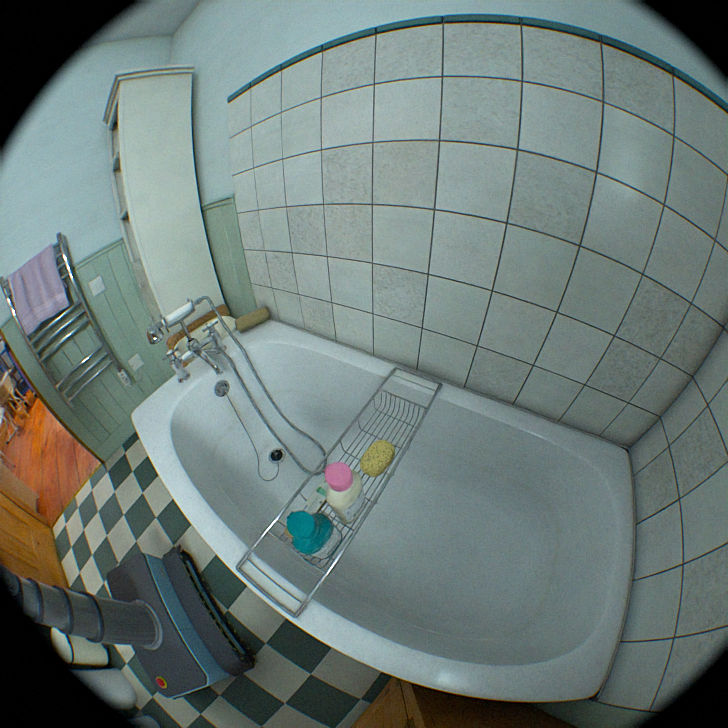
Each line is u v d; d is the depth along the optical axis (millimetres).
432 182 411
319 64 282
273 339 858
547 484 609
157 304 750
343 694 299
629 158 187
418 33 181
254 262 818
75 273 485
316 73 303
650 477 349
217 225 791
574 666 119
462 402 654
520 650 230
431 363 703
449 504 796
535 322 483
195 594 433
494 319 531
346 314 751
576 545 438
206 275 926
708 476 163
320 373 872
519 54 153
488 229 421
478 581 569
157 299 735
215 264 964
